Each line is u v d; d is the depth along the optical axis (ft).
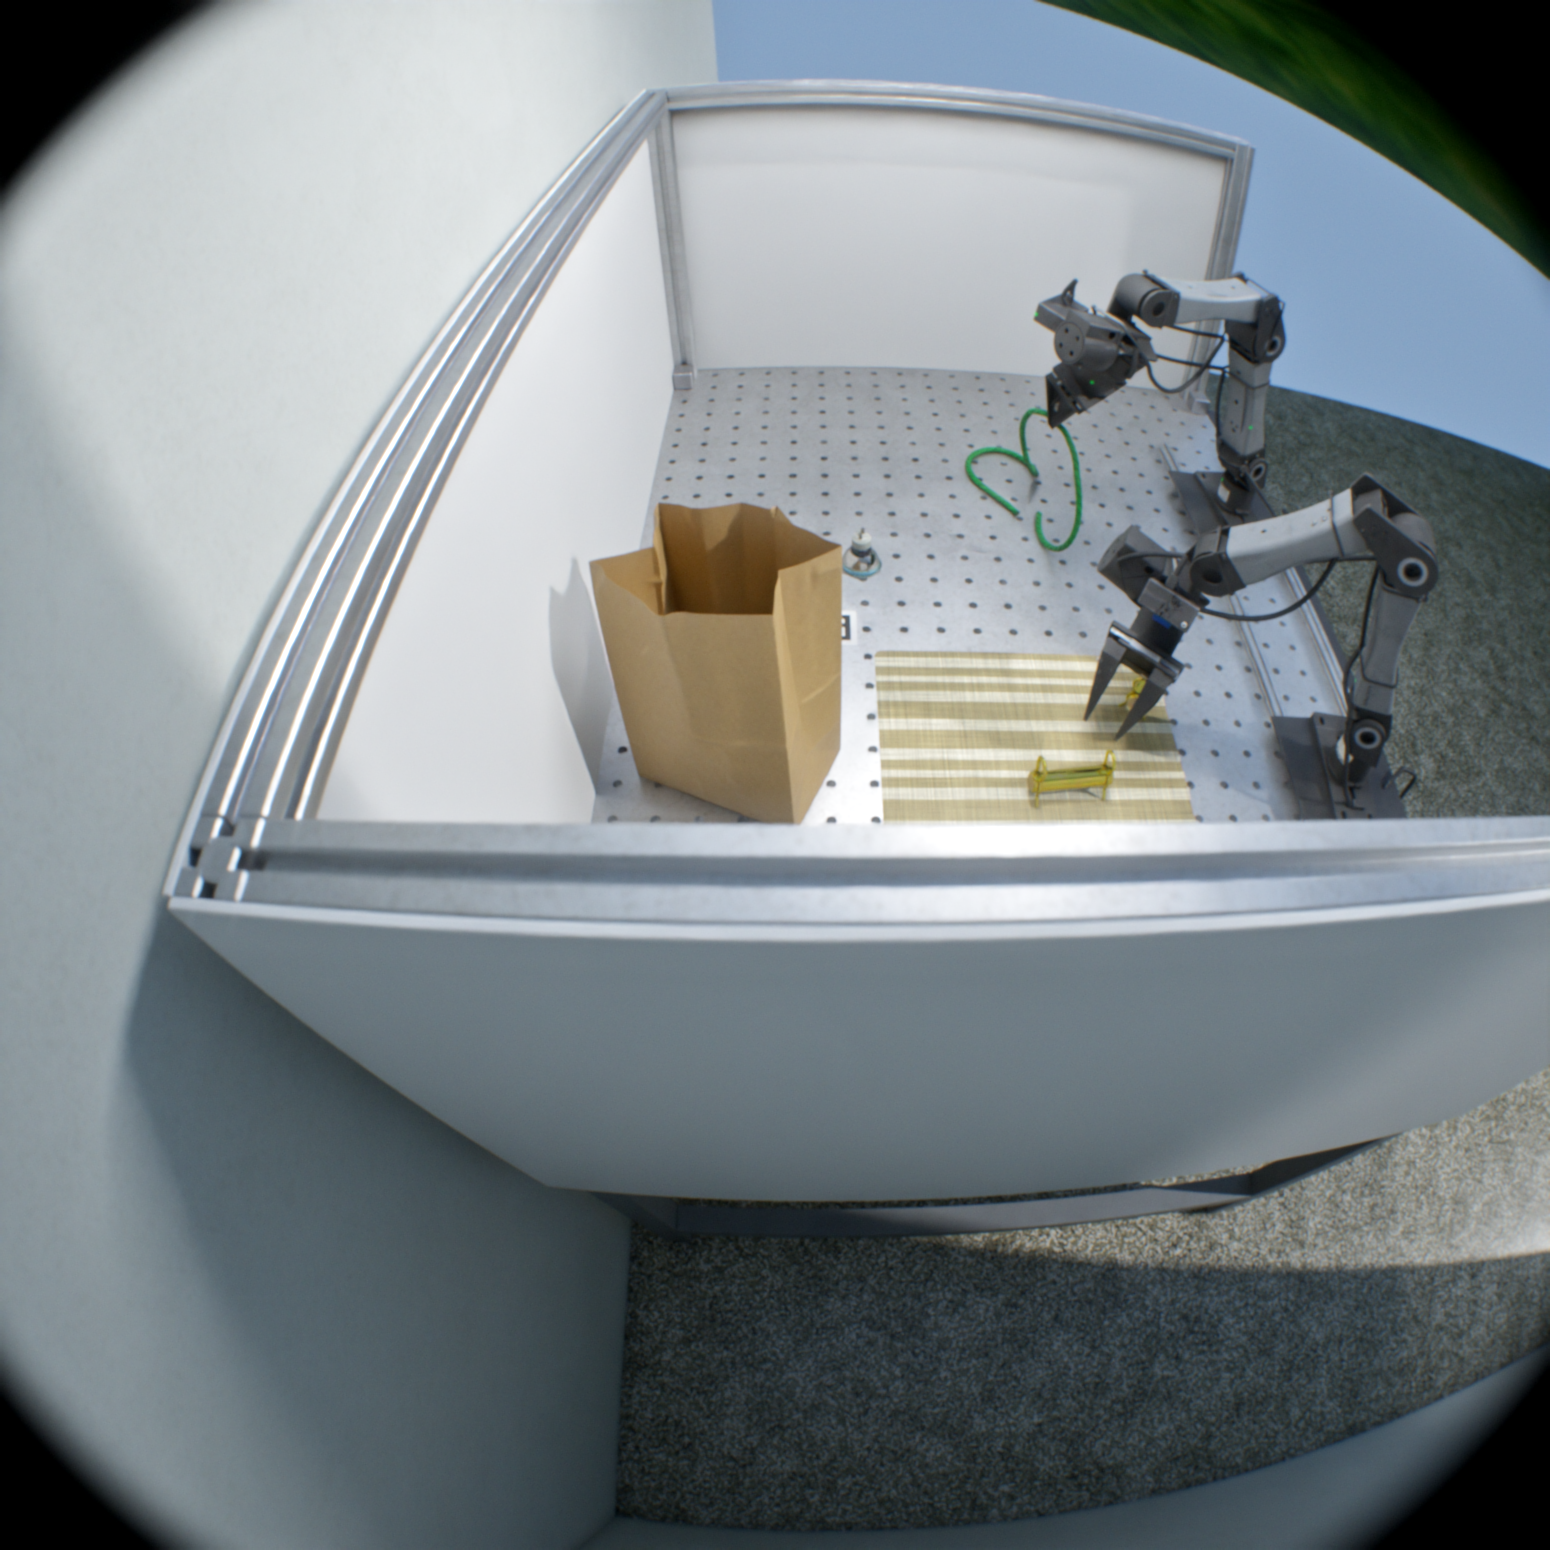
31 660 0.893
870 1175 2.243
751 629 2.624
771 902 0.996
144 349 1.016
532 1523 2.547
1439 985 1.161
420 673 1.913
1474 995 1.232
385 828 1.072
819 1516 3.809
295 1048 1.631
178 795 1.279
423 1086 1.657
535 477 2.682
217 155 1.016
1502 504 8.856
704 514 2.904
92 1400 0.753
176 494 1.195
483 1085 1.594
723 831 1.049
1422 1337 3.827
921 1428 4.116
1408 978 1.117
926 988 1.076
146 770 1.187
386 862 1.072
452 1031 1.315
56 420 0.854
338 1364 1.554
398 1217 2.015
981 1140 1.863
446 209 2.047
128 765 1.139
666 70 4.772
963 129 3.874
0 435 0.743
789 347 5.287
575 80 2.927
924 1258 4.740
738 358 5.370
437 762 2.024
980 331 5.082
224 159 1.041
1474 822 0.992
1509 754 6.479
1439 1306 3.927
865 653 3.964
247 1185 1.375
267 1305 1.344
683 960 1.021
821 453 4.829
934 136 3.938
